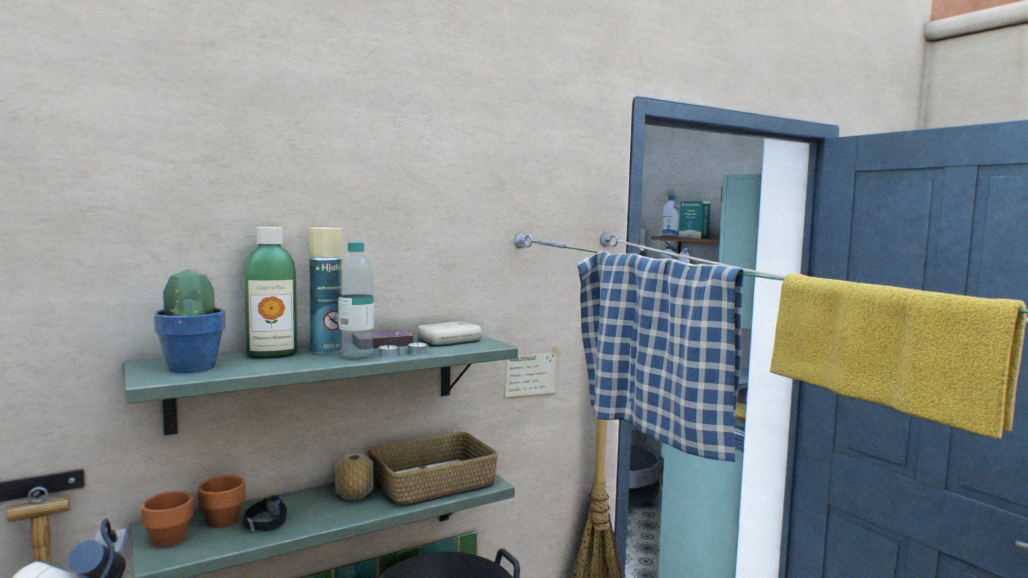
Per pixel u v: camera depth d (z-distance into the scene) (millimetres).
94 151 1087
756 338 2455
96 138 1087
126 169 1114
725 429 1045
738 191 2625
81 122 1074
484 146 1467
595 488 1697
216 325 1084
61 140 1062
